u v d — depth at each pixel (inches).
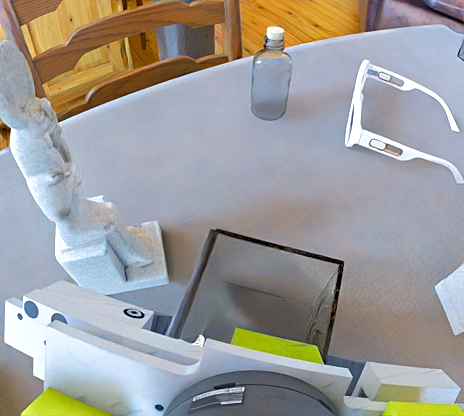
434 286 10.24
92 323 4.17
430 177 12.94
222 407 2.91
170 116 14.71
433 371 4.94
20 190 12.54
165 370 3.66
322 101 15.46
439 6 44.29
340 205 12.14
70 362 3.73
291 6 87.74
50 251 11.05
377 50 18.49
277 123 14.53
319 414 2.94
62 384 3.76
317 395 3.38
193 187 12.59
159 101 15.10
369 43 18.74
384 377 4.57
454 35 21.61
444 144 14.11
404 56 18.53
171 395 3.67
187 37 48.79
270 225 11.68
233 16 24.71
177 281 10.54
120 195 12.39
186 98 15.28
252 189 12.54
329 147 13.76
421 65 18.12
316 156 13.47
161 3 22.59
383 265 10.77
